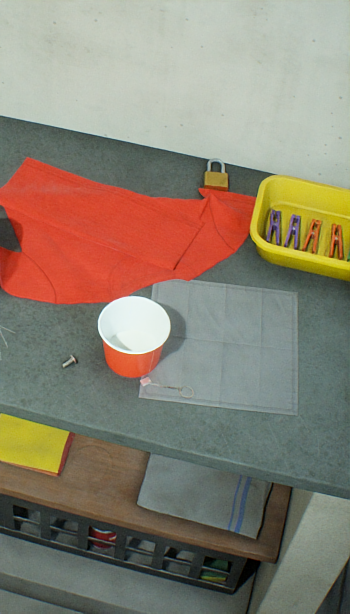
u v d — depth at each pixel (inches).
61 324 55.08
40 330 54.77
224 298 56.41
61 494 64.39
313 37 55.71
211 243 59.36
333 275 57.26
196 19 57.42
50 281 57.15
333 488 48.06
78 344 54.12
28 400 51.52
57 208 60.84
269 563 66.38
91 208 60.89
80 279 57.28
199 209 60.95
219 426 50.44
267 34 56.59
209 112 62.13
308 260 56.29
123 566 74.65
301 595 61.32
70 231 59.52
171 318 55.40
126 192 61.71
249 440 49.82
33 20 61.14
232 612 72.43
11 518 74.26
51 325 55.03
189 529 62.57
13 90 65.85
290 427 50.35
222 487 63.89
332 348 53.96
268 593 62.45
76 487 64.78
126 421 50.65
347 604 76.50
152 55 60.32
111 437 50.60
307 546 56.28
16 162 64.32
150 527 62.70
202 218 60.82
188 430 50.27
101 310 55.81
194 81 60.75
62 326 54.98
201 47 58.75
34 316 55.46
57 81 64.14
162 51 59.87
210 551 68.59
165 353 53.70
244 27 56.76
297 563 58.19
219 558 69.01
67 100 65.06
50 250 58.83
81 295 56.44
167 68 60.68
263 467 48.70
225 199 62.00
